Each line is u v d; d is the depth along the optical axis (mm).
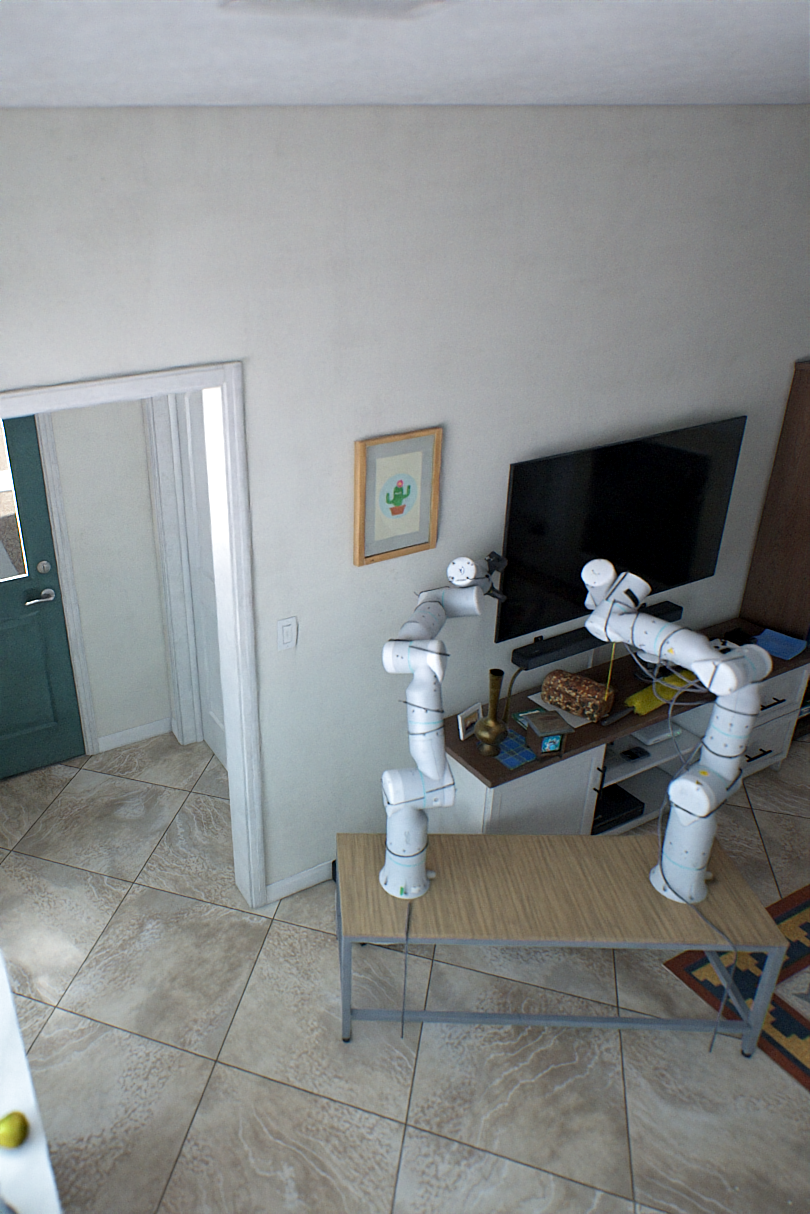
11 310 1997
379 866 2613
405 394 2576
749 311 3109
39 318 2032
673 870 2398
